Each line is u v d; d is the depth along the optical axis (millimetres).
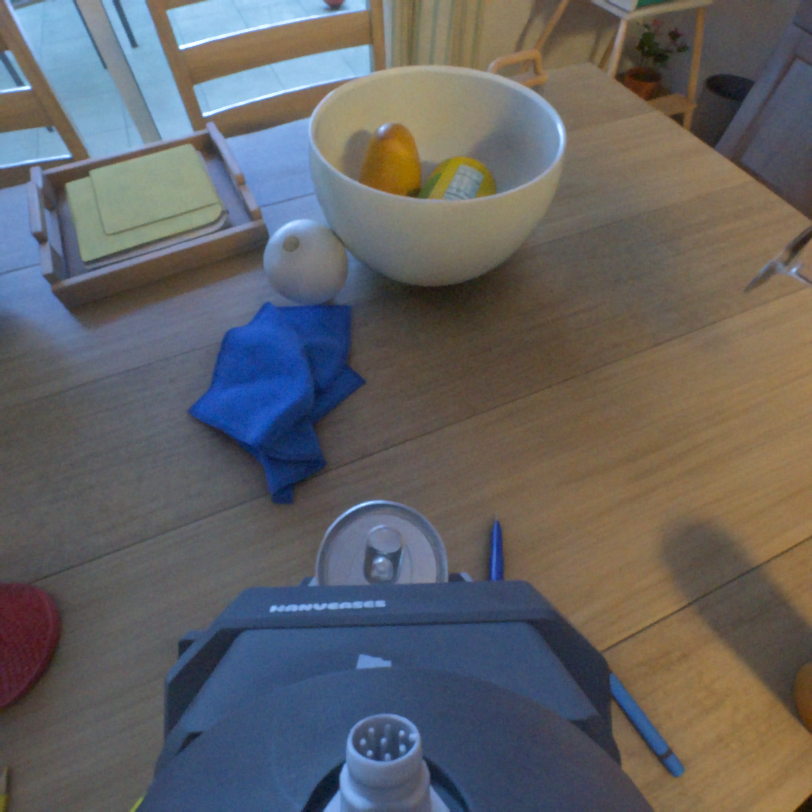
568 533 340
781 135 1338
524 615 117
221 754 52
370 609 121
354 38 856
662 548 334
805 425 387
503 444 379
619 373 417
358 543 191
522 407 398
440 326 447
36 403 402
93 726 278
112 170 539
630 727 277
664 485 360
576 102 678
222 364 398
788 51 1239
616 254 501
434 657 99
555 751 52
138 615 312
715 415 393
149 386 411
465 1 1537
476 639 107
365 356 428
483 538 339
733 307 459
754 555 330
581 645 116
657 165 592
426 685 58
